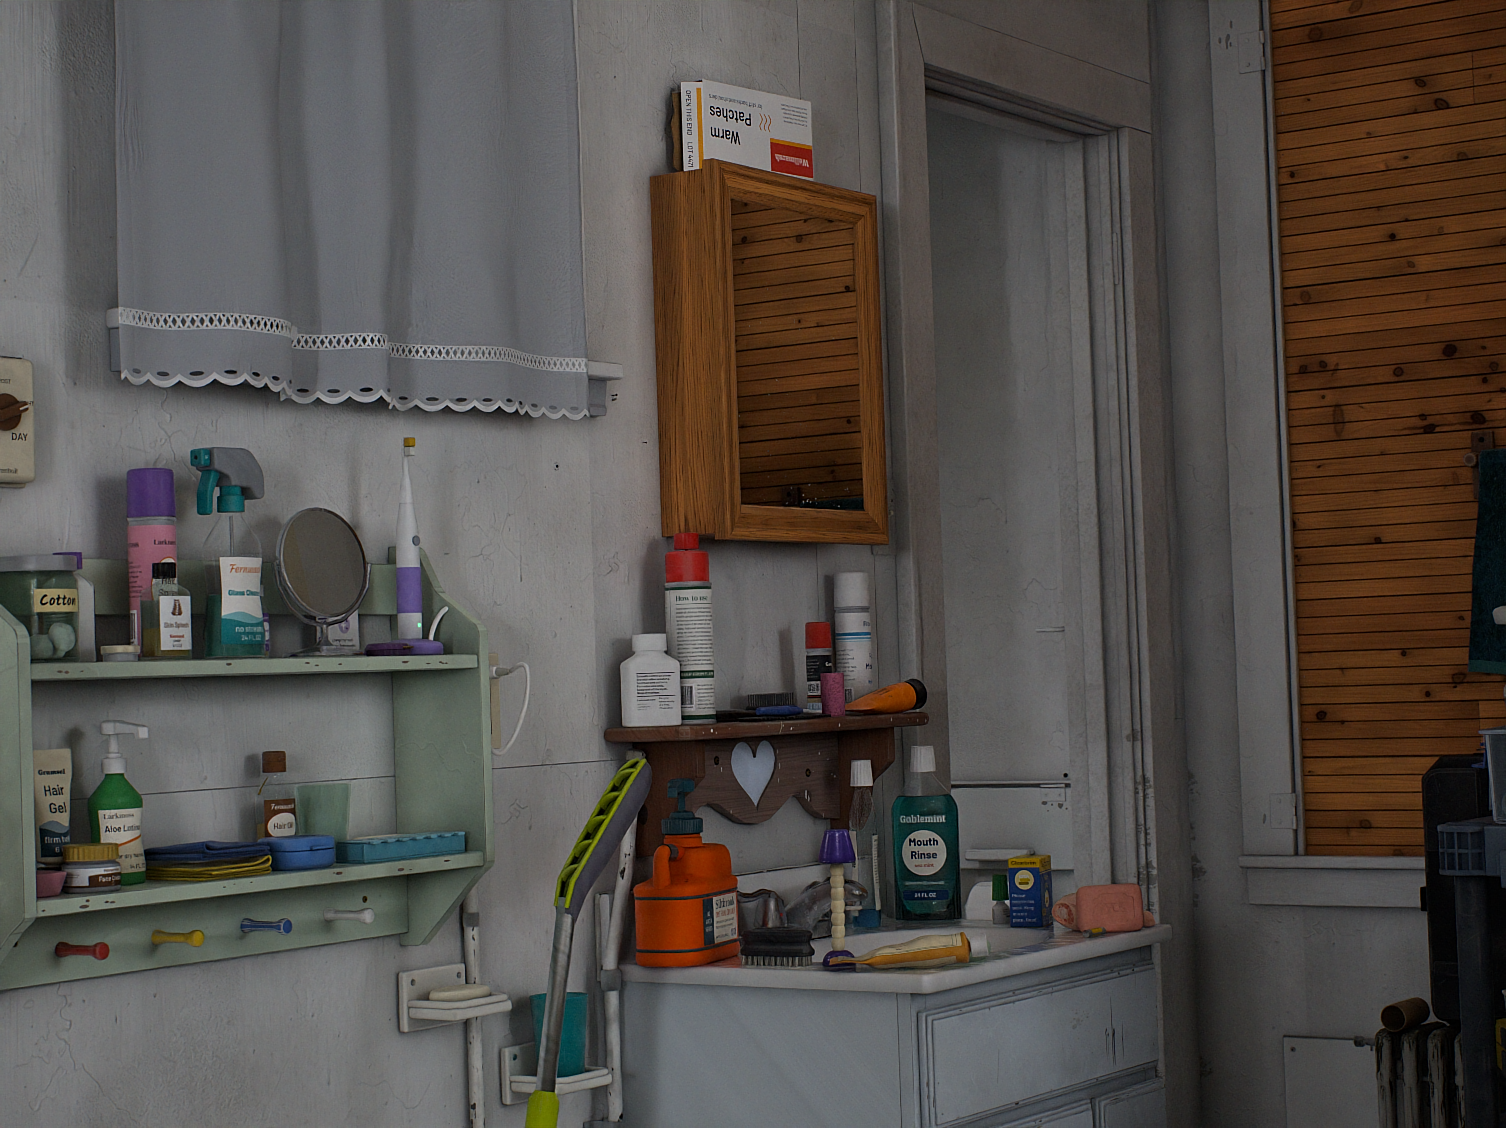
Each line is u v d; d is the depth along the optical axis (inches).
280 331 117.30
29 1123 109.91
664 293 146.59
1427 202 187.23
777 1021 134.56
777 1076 134.53
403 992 127.56
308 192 122.79
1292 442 192.50
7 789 104.06
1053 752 198.72
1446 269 186.51
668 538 147.00
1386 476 188.63
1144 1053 148.10
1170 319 197.85
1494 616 164.93
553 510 139.12
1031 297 200.18
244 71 116.51
